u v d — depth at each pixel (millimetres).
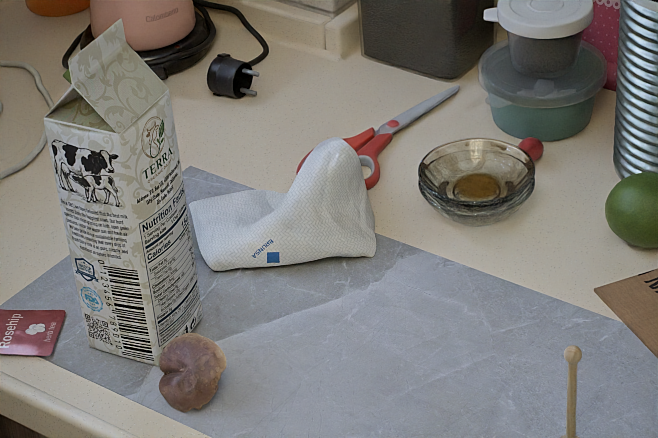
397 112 1602
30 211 1500
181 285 1299
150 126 1215
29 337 1342
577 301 1347
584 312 1334
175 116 1620
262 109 1621
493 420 1236
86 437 1262
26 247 1454
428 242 1425
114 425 1256
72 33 1771
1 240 1465
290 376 1291
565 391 1258
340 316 1348
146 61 1657
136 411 1269
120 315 1287
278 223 1385
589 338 1307
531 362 1287
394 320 1340
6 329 1352
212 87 1632
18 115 1639
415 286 1375
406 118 1577
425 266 1396
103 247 1252
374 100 1622
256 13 1731
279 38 1728
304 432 1237
